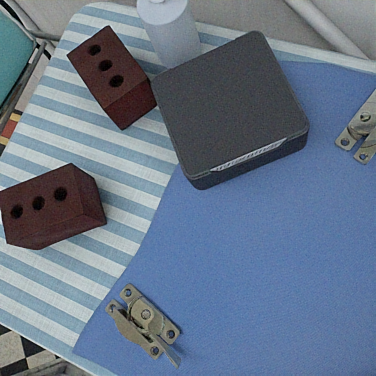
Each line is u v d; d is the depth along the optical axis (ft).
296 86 1.162
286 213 1.076
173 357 0.982
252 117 1.002
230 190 1.124
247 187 1.116
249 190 1.113
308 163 1.094
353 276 1.002
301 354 0.979
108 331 1.091
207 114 1.035
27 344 4.115
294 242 1.053
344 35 1.222
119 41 1.141
